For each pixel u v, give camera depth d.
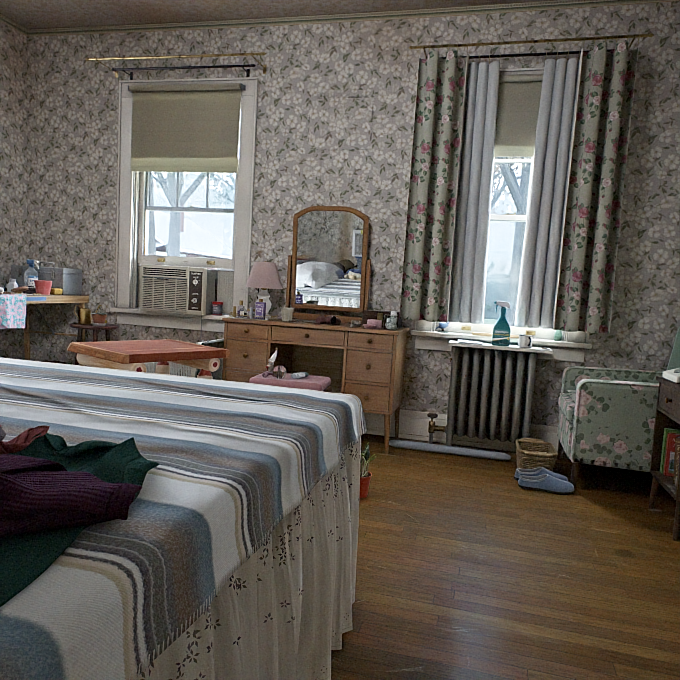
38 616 0.557
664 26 3.366
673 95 3.378
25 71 4.411
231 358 3.670
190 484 0.927
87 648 0.573
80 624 0.573
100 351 2.771
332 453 1.450
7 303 3.629
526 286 3.553
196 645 0.839
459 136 3.525
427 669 1.524
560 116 3.432
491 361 3.735
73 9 4.021
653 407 2.860
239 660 0.933
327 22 3.840
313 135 3.917
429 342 3.807
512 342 3.633
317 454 1.356
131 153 4.221
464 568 2.091
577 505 2.810
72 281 4.257
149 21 4.121
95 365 2.908
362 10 3.756
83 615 0.581
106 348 2.828
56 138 4.408
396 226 3.823
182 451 1.083
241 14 3.918
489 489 2.958
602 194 3.253
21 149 4.425
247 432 1.260
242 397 1.628
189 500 0.859
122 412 1.366
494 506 2.724
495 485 3.027
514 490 2.967
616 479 3.266
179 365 3.969
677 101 3.376
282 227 4.018
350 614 1.660
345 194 3.892
